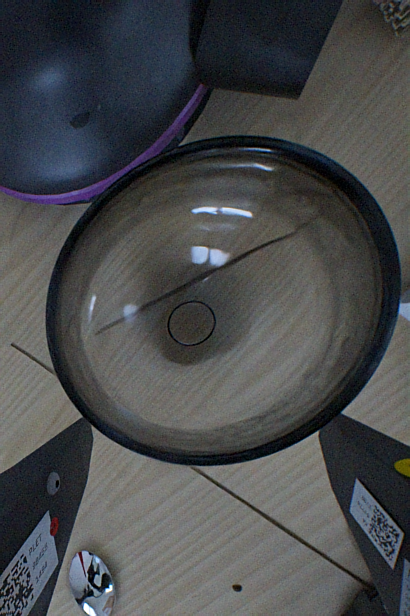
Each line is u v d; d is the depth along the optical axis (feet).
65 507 0.357
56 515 0.341
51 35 0.396
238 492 0.636
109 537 0.737
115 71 0.431
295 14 0.379
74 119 0.462
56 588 0.804
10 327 0.728
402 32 0.467
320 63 0.499
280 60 0.405
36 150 0.499
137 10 0.404
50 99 0.454
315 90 0.506
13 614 0.284
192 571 0.690
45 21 0.380
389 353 0.530
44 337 0.707
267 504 0.623
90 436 0.420
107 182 0.529
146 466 0.684
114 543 0.735
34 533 0.306
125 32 0.412
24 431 0.760
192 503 0.667
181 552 0.690
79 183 0.525
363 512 0.276
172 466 0.667
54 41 0.402
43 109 0.463
